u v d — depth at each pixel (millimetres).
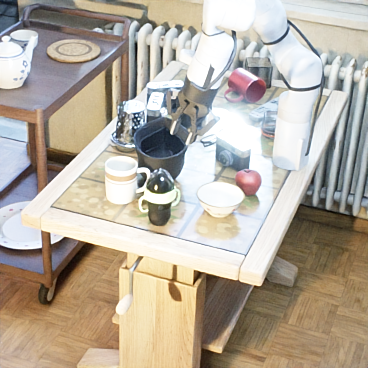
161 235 1970
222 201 2089
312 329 2692
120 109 2273
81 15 2926
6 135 3736
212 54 1677
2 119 3876
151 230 1988
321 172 2963
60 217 2020
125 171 2028
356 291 2869
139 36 2961
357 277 2937
